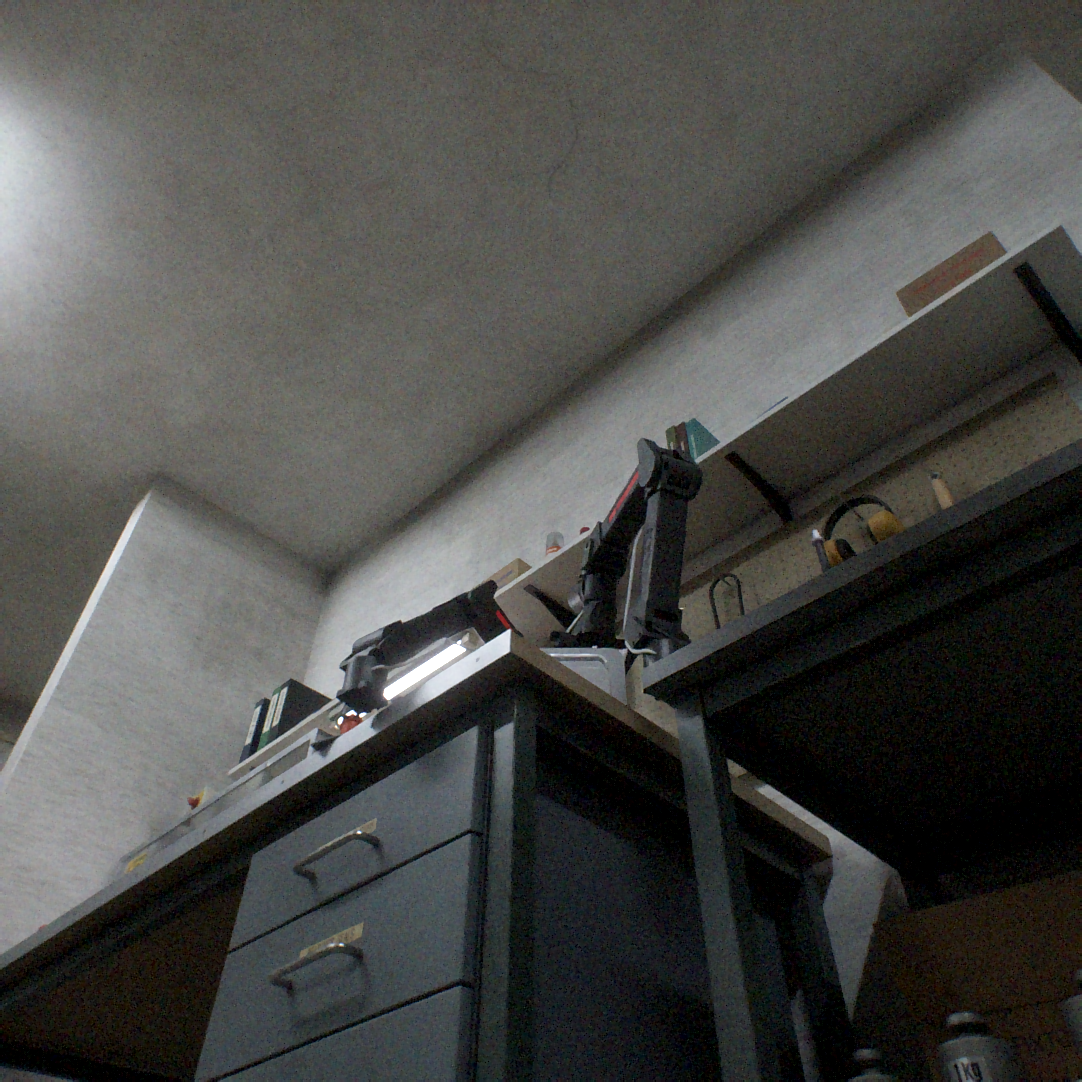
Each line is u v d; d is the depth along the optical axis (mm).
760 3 2327
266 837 1436
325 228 2758
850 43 2390
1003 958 949
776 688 1031
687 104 2494
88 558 3803
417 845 1099
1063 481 874
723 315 2649
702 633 1965
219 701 3128
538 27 2368
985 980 955
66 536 3713
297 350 3065
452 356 3070
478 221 2733
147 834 2721
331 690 3221
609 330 2990
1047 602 994
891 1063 1293
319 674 3369
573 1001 1020
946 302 1675
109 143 2599
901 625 949
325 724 2681
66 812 2589
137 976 1892
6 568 3852
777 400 2252
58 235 2797
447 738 1211
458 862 1026
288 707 2905
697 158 2594
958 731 1170
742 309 2592
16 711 4521
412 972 985
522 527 2844
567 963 1042
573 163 2608
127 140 2592
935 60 2419
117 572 3097
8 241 2815
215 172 2647
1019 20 2358
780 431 1887
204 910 1672
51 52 2442
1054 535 881
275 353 3075
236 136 2575
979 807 1300
